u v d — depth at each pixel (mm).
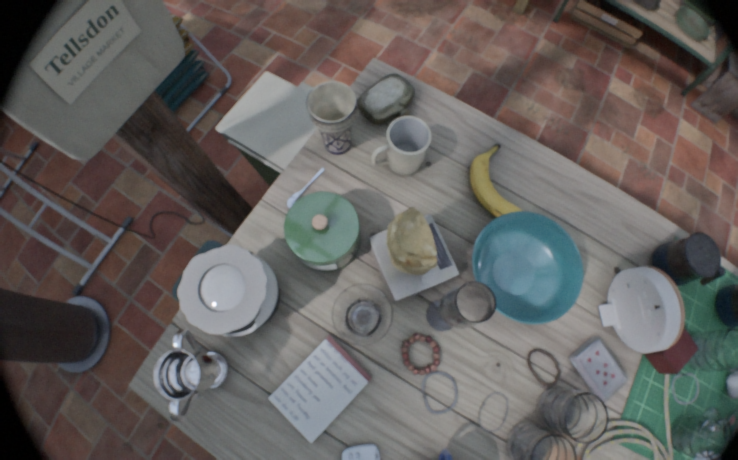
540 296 635
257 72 1700
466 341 626
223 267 528
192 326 618
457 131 751
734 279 671
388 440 575
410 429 581
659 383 607
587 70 1779
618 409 596
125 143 667
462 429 583
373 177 713
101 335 1296
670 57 1858
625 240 691
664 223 706
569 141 1640
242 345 612
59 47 389
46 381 1246
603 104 1716
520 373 612
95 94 484
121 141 676
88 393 1247
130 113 564
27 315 949
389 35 1792
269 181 1298
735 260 1494
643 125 1691
